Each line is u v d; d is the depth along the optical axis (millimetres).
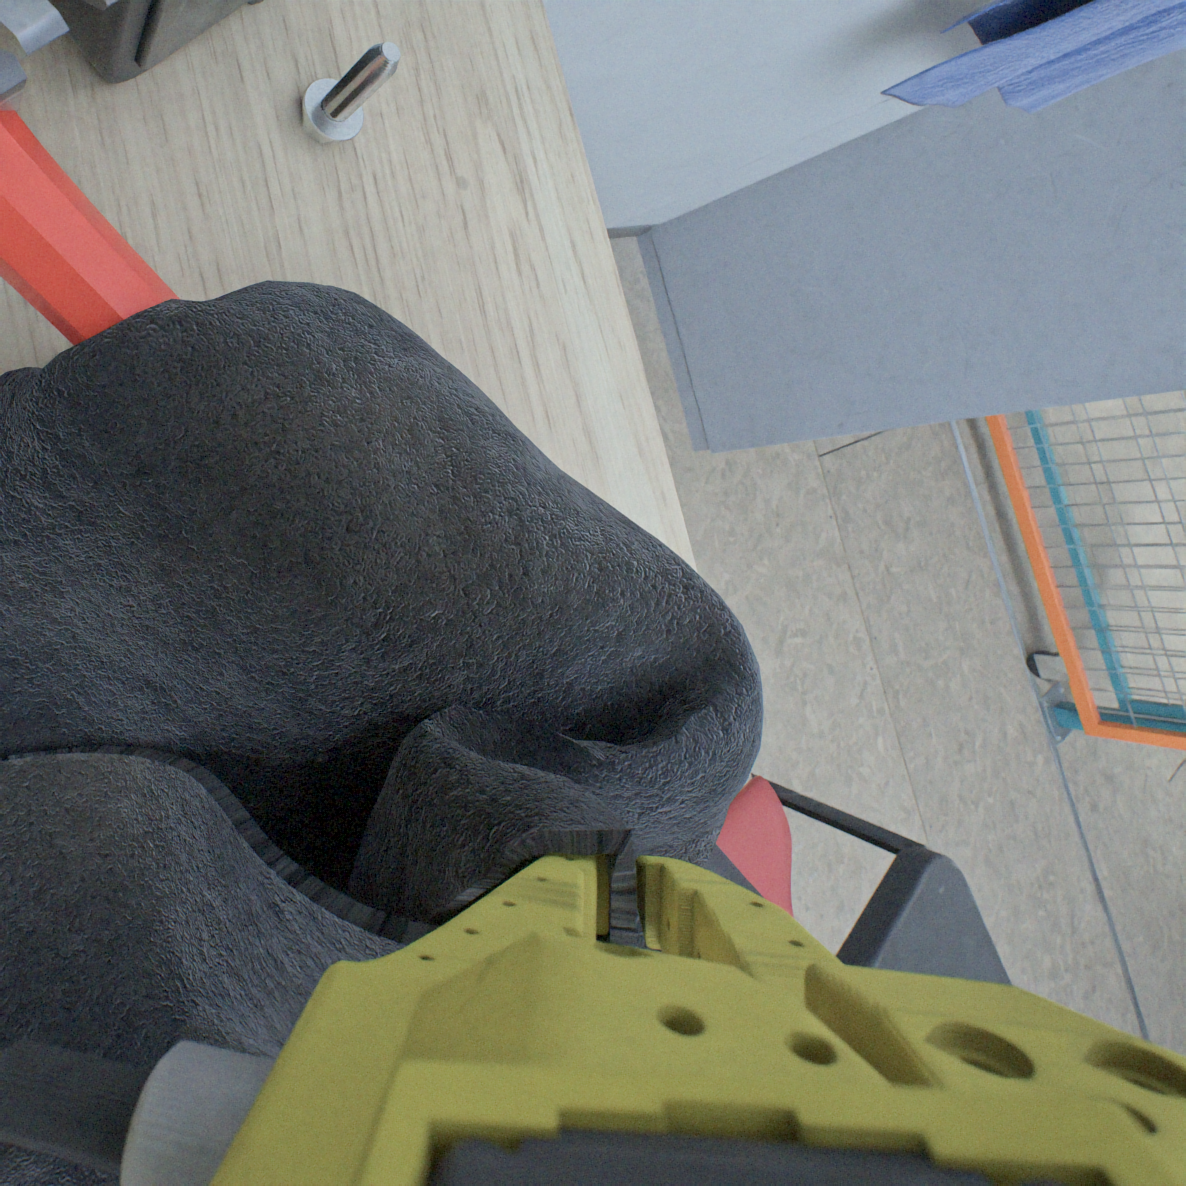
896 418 1264
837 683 1681
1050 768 2042
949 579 1983
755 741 160
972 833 1816
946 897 671
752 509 1652
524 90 315
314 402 150
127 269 154
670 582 164
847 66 904
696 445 1587
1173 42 763
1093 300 1042
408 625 151
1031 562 2031
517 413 280
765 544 1651
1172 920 2196
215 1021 170
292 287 164
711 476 1607
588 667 161
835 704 1664
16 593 169
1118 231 1013
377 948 126
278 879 139
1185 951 2197
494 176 298
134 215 225
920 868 670
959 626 1963
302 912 136
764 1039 54
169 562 154
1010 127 1087
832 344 1331
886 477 1931
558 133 320
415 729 151
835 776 1618
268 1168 52
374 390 158
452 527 152
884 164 1224
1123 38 734
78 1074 69
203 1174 61
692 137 1038
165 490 148
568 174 318
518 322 289
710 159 1172
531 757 153
